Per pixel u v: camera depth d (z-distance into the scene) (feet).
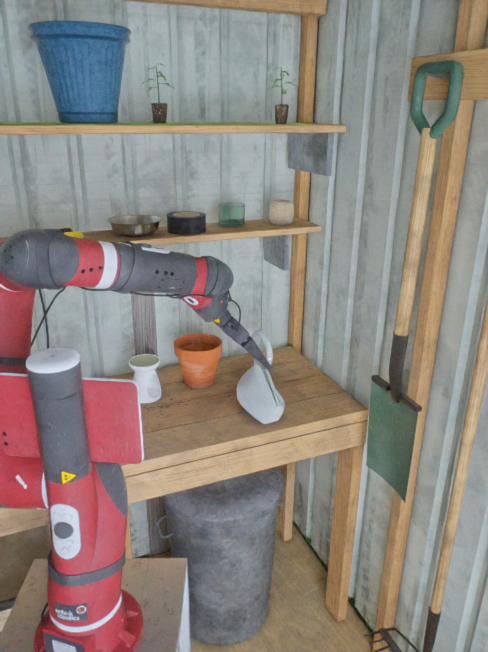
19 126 3.960
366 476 5.896
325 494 6.759
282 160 5.980
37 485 3.253
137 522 6.930
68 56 4.063
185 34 5.152
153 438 4.773
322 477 6.770
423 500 4.972
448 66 3.530
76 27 3.943
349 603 6.678
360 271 5.394
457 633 4.788
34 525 4.276
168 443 4.704
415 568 5.231
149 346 6.137
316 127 4.867
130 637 3.500
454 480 4.020
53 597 3.261
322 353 6.419
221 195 5.878
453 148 3.866
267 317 6.661
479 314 4.109
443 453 4.644
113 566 3.292
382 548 5.723
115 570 3.311
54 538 3.135
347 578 6.078
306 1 5.181
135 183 5.476
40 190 5.134
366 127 5.031
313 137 5.288
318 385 5.725
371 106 4.952
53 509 3.066
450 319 4.334
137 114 5.234
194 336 5.821
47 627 3.356
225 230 5.362
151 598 3.842
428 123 3.852
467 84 3.578
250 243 6.181
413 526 5.167
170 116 5.359
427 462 4.844
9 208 5.084
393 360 4.412
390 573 5.362
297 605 6.511
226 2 4.908
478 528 4.368
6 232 5.146
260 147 5.830
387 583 5.435
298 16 5.504
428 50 4.154
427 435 4.793
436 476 4.757
